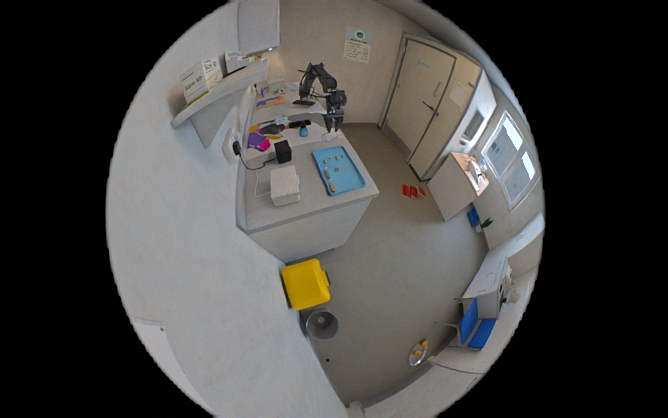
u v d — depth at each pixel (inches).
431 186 69.01
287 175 20.84
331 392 20.91
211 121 8.57
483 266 44.42
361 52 41.22
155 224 3.44
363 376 30.18
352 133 88.02
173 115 3.99
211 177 12.19
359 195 23.26
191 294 5.23
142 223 2.19
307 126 31.25
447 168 53.27
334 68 50.17
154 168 3.24
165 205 4.64
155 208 3.55
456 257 53.90
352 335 40.22
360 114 83.35
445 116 38.65
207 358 2.96
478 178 40.22
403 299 46.29
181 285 4.58
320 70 20.18
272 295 23.44
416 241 57.63
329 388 22.38
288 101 39.08
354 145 82.03
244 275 15.46
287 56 37.69
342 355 36.04
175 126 4.50
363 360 34.55
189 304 4.55
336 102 20.43
